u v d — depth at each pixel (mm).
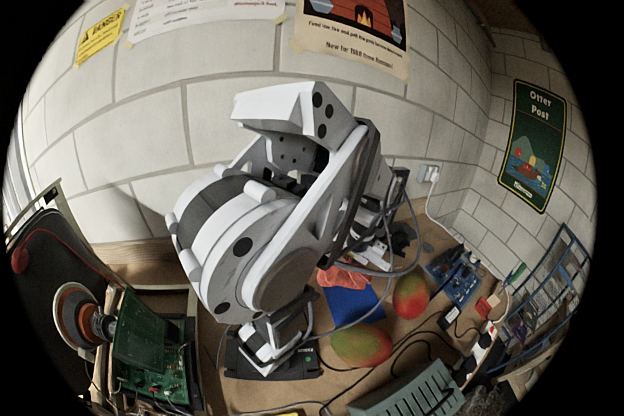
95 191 276
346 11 252
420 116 510
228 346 281
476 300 326
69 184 200
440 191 829
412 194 731
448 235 657
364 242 340
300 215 71
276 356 157
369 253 372
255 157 123
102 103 180
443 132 592
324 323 367
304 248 81
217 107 332
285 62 319
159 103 269
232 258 58
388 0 221
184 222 73
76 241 144
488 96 571
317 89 56
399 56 359
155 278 409
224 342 297
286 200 75
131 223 381
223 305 63
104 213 319
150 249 432
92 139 208
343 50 327
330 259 105
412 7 232
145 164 327
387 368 238
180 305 356
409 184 684
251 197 71
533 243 385
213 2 163
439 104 503
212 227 61
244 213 63
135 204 362
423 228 712
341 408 165
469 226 1062
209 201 74
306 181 380
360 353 228
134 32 117
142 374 121
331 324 363
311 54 321
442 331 282
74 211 242
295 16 246
